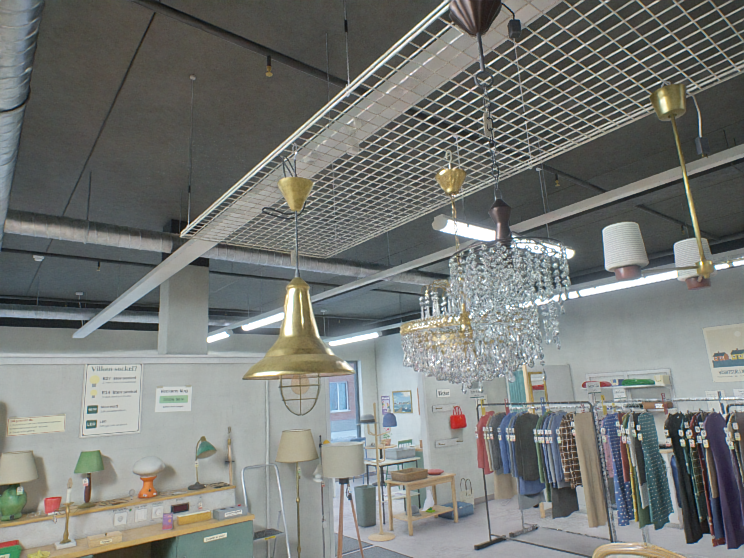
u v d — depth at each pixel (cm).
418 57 173.1
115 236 362.8
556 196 469.5
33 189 392.5
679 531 578.0
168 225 475.3
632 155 392.5
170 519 355.8
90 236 353.6
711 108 329.9
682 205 513.8
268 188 264.5
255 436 465.6
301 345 145.8
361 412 1121.8
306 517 480.0
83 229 350.1
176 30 234.5
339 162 376.3
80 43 239.3
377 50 255.9
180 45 244.4
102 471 384.1
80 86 271.0
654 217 547.2
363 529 663.5
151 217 464.5
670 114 143.6
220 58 255.2
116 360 405.3
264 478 462.4
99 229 356.5
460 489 755.5
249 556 377.0
